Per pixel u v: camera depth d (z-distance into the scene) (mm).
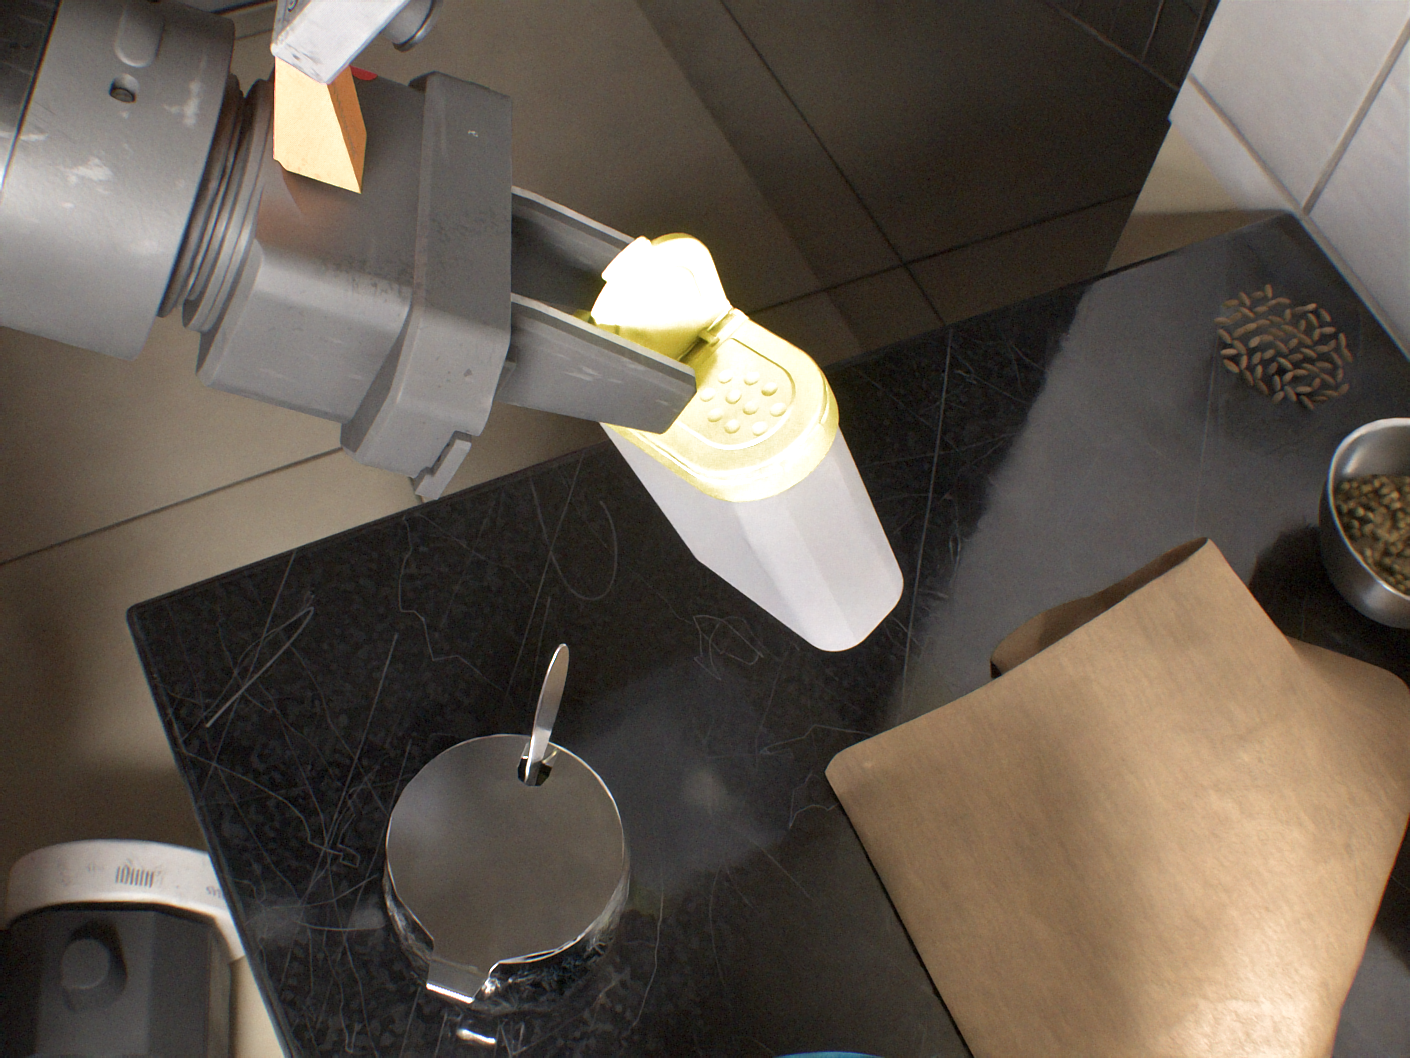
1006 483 664
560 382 436
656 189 1875
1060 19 2101
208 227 386
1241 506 670
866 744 594
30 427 1634
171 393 1671
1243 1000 544
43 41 354
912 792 582
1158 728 566
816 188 1900
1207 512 667
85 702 1491
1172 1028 551
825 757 595
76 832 1427
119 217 364
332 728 581
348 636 600
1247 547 660
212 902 1242
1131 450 679
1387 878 565
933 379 686
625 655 608
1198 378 702
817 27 2042
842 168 1921
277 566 612
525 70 1953
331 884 553
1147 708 568
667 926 557
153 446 1637
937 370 689
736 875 569
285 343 393
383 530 624
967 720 600
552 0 2020
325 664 594
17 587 1542
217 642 594
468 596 614
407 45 367
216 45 378
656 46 1995
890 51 2033
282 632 598
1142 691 569
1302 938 541
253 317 385
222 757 571
